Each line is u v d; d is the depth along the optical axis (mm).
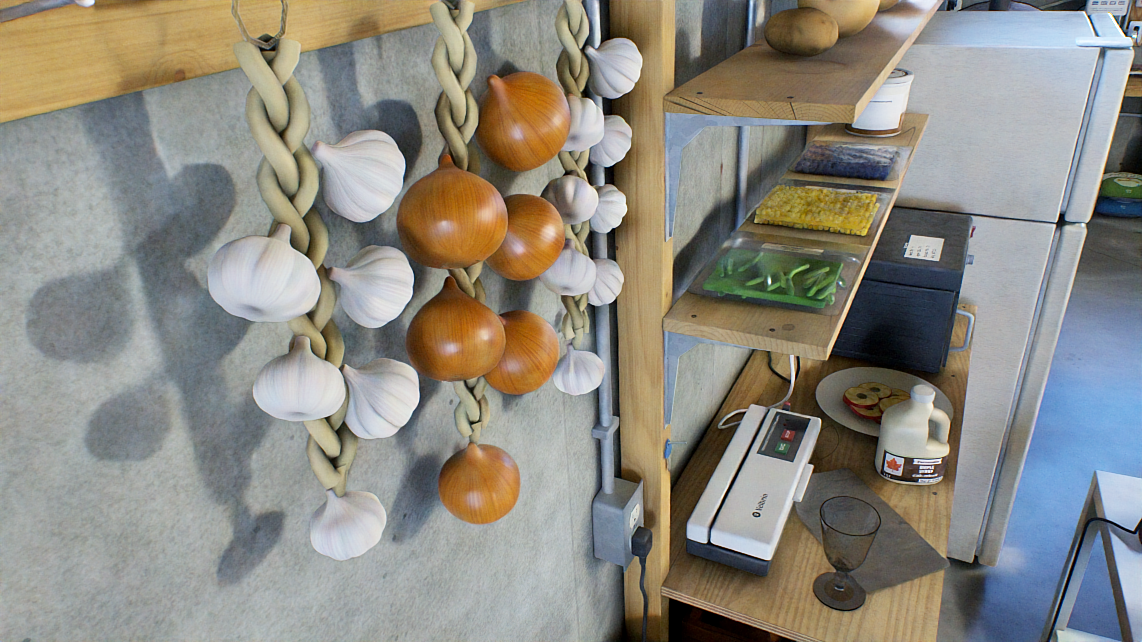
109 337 416
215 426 488
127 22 377
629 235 971
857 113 801
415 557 715
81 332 402
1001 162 1850
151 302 434
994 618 2213
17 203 365
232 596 525
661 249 960
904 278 1628
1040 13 2142
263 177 406
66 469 407
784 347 939
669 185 936
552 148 561
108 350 417
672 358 1042
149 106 414
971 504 2266
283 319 403
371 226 585
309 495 575
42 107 349
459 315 536
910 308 1650
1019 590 2296
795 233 1229
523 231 587
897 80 1617
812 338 934
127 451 437
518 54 725
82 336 403
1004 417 2111
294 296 384
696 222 1293
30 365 382
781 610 1163
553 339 647
